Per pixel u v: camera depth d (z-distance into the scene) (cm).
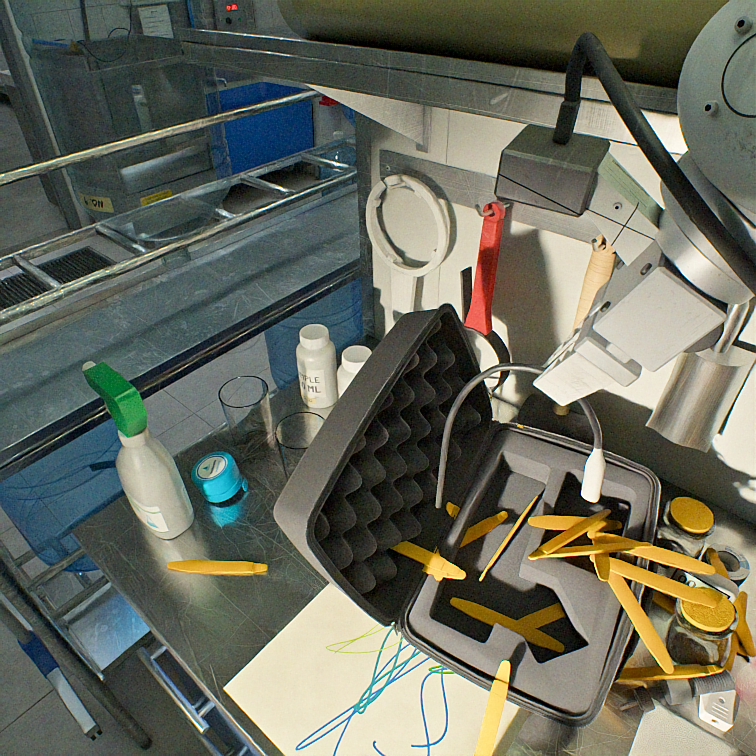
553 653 56.9
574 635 57.7
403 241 89.0
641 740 52.4
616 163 25.3
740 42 15.2
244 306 110.1
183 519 71.1
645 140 19.8
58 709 133.1
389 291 97.2
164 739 128.0
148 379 92.1
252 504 75.9
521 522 66.3
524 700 50.9
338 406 52.7
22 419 85.5
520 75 35.2
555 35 35.1
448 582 63.1
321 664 59.1
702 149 17.3
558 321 77.0
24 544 170.5
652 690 56.2
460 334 61.1
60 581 130.8
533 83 34.9
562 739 52.9
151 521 69.0
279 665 59.0
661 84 34.8
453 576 58.6
